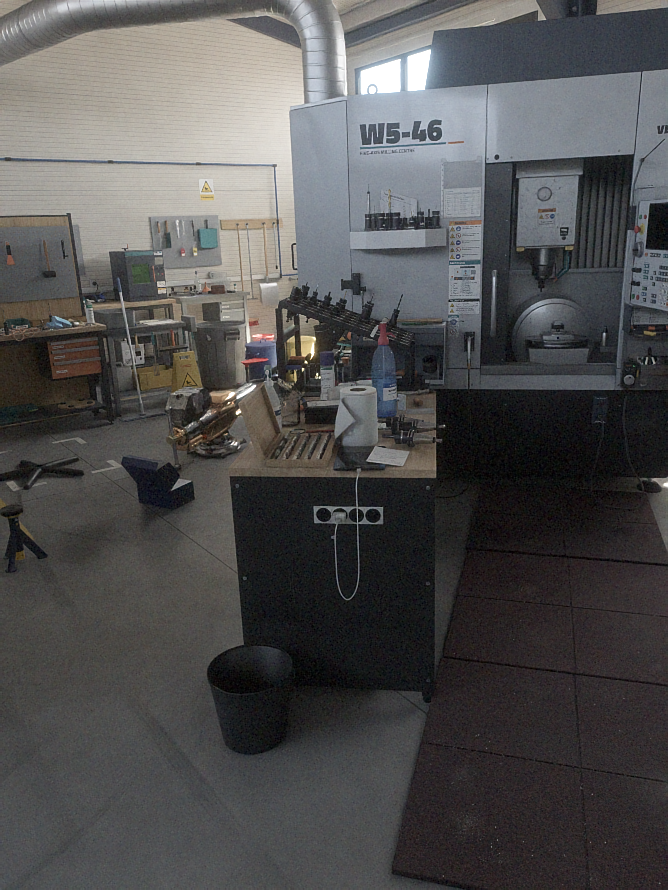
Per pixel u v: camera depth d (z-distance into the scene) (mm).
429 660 2568
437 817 2103
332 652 2610
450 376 4509
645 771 2250
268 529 2496
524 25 3909
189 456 5588
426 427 2691
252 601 2590
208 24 8814
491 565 3602
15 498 4837
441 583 3484
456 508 4382
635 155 3960
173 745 2464
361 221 4333
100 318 6711
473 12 7877
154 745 2468
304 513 2460
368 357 4560
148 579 3639
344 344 9648
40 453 5812
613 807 2119
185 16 4699
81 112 8196
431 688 2601
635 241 4082
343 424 2565
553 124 3990
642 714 2502
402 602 2513
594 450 4492
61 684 2823
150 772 2348
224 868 1990
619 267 5197
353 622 2562
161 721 2586
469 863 1952
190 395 5188
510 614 3152
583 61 3907
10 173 7913
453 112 4065
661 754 2317
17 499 4817
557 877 1904
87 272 8605
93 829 2137
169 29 8562
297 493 2441
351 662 2612
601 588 3344
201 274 9452
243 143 9402
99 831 2129
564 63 3926
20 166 7955
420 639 2547
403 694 2679
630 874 1908
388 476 2376
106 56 8225
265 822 2134
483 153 4098
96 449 5862
